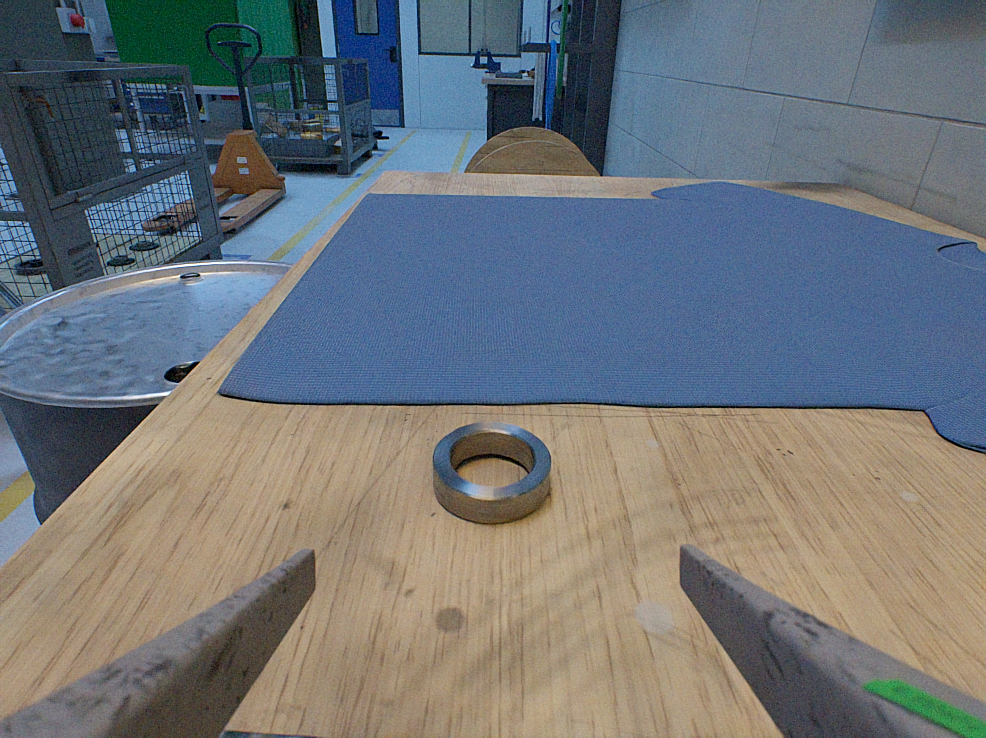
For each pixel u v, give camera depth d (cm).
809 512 27.6
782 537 26.1
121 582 23.0
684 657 20.8
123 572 23.5
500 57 854.6
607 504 27.7
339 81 515.8
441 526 26.2
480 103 883.7
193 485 28.2
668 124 208.1
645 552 25.1
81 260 212.7
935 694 7.7
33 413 64.5
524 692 19.5
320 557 24.4
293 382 36.5
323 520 26.3
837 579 24.1
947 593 23.6
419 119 894.8
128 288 94.1
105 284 92.5
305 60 508.6
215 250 316.8
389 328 43.5
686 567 14.9
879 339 44.0
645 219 74.6
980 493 29.2
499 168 206.2
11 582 22.9
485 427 29.9
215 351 40.5
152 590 22.7
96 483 28.1
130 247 293.7
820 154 109.7
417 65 860.1
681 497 28.3
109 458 29.8
